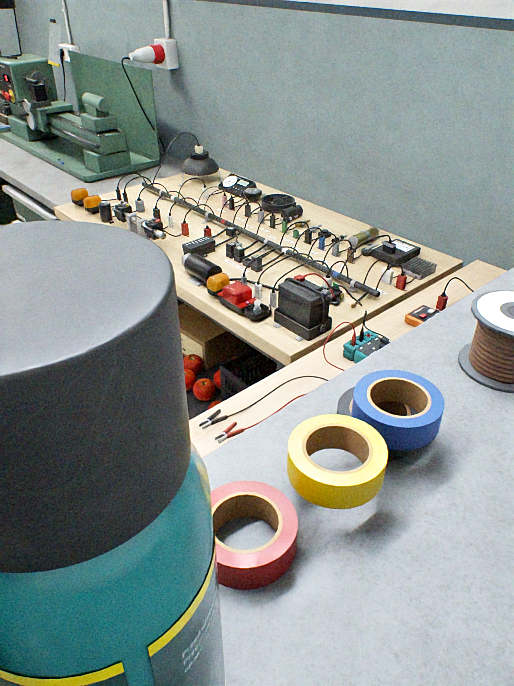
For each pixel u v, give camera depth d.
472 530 0.319
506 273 0.571
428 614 0.278
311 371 1.256
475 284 1.583
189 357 2.291
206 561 0.137
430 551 0.308
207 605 0.143
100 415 0.090
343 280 1.593
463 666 0.258
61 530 0.099
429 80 1.623
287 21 1.920
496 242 1.662
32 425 0.085
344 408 0.374
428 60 1.603
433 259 1.754
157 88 2.630
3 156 2.707
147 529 0.114
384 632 0.271
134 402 0.095
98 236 0.117
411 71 1.654
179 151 2.694
